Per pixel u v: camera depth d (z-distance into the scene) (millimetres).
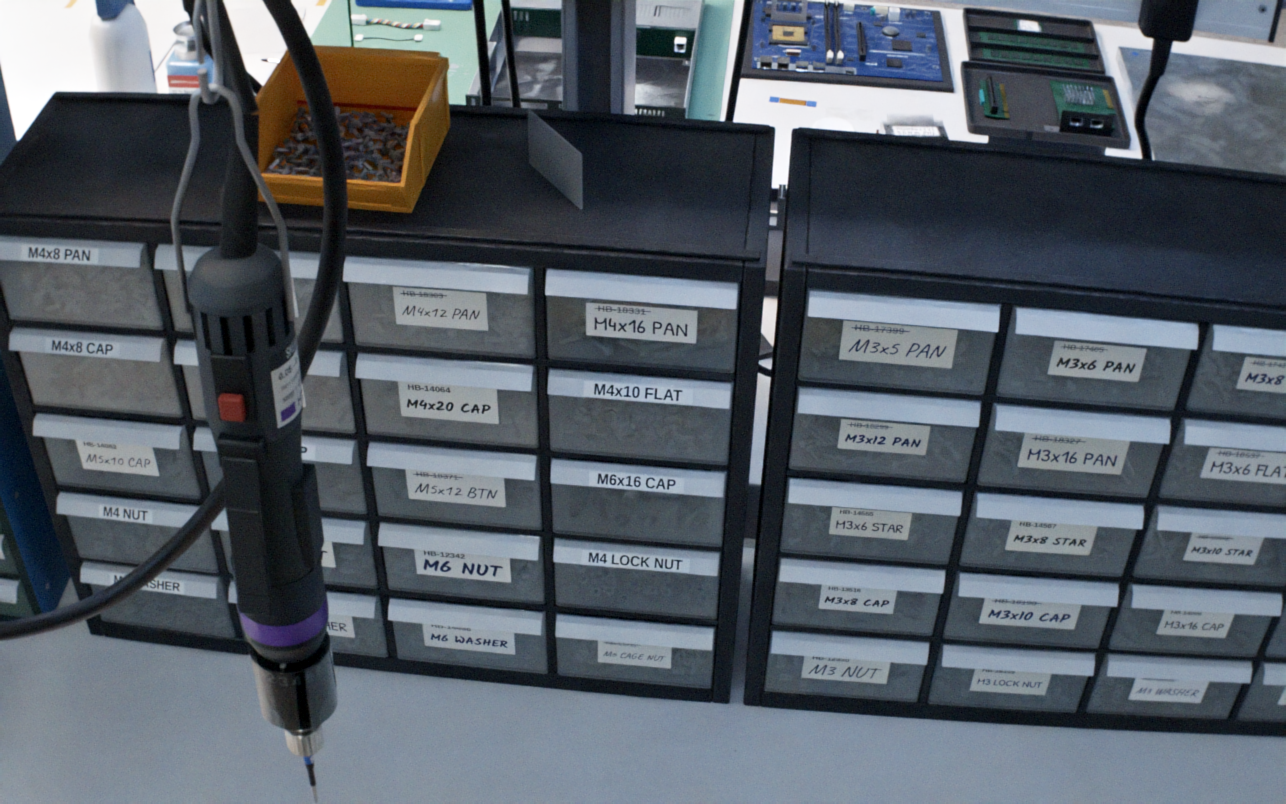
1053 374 941
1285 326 899
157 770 1113
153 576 662
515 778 1121
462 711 1165
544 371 981
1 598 1168
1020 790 1117
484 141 1006
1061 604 1070
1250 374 926
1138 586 1051
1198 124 1779
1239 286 911
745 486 1026
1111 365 932
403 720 1157
